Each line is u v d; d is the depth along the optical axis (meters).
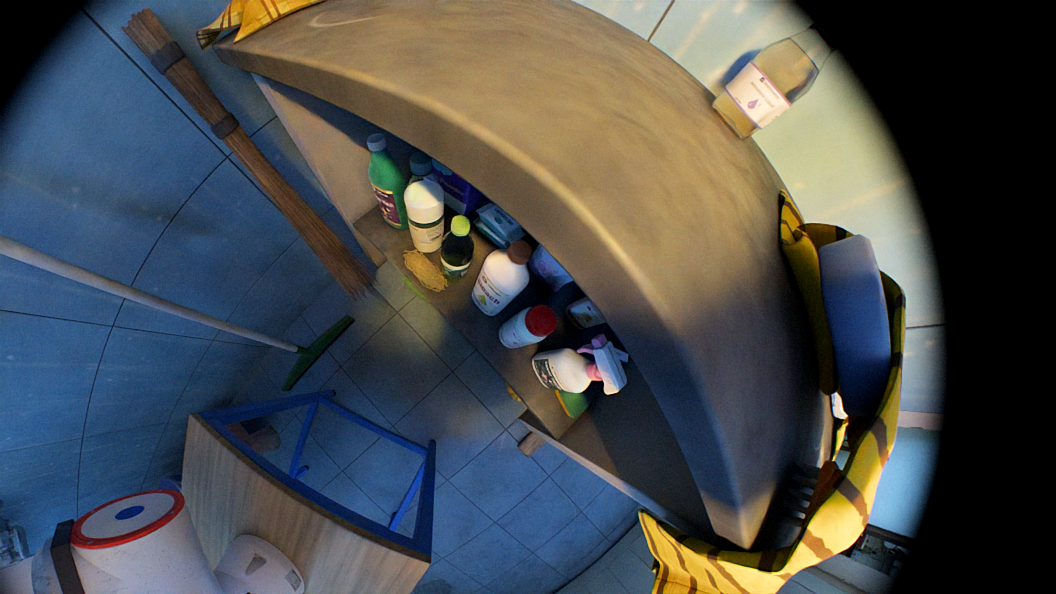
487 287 0.387
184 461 0.237
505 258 0.304
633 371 0.442
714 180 0.053
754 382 0.050
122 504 0.089
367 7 0.059
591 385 0.509
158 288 0.273
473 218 0.522
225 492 0.236
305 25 0.059
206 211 0.266
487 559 0.784
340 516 0.254
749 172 0.055
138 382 0.332
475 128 0.054
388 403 0.806
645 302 0.055
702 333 0.051
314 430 0.803
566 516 0.790
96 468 0.261
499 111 0.053
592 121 0.053
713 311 0.051
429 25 0.057
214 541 0.232
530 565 0.782
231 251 0.381
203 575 0.111
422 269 0.478
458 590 0.778
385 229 0.521
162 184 0.165
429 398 0.807
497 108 0.053
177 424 0.556
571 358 0.358
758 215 0.053
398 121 0.071
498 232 0.468
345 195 0.422
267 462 0.272
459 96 0.053
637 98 0.055
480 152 0.061
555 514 0.791
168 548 0.089
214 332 0.499
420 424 0.804
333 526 0.235
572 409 0.477
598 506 0.790
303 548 0.234
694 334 0.051
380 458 0.800
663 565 0.143
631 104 0.054
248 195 0.315
